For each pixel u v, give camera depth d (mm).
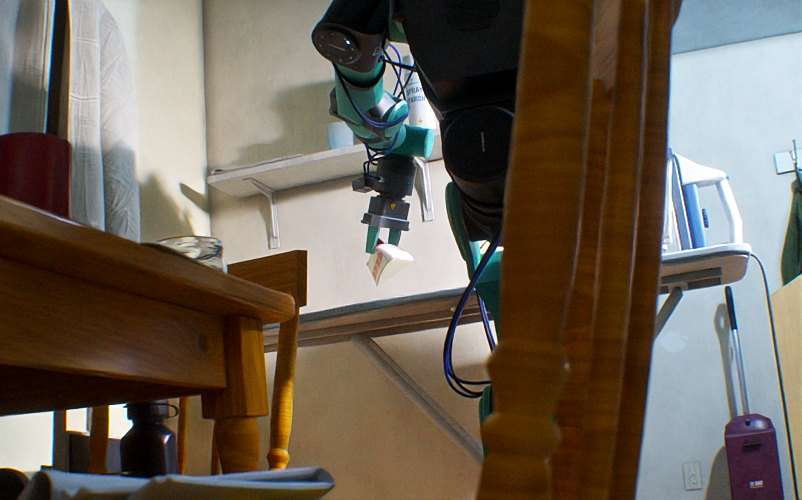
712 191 4117
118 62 2063
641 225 494
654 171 497
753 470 3648
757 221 4031
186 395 1052
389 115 1804
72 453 1480
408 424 2282
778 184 4030
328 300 2406
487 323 1570
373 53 1572
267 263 1496
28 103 1743
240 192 2487
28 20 1774
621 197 430
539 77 370
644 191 497
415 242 2363
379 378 2326
